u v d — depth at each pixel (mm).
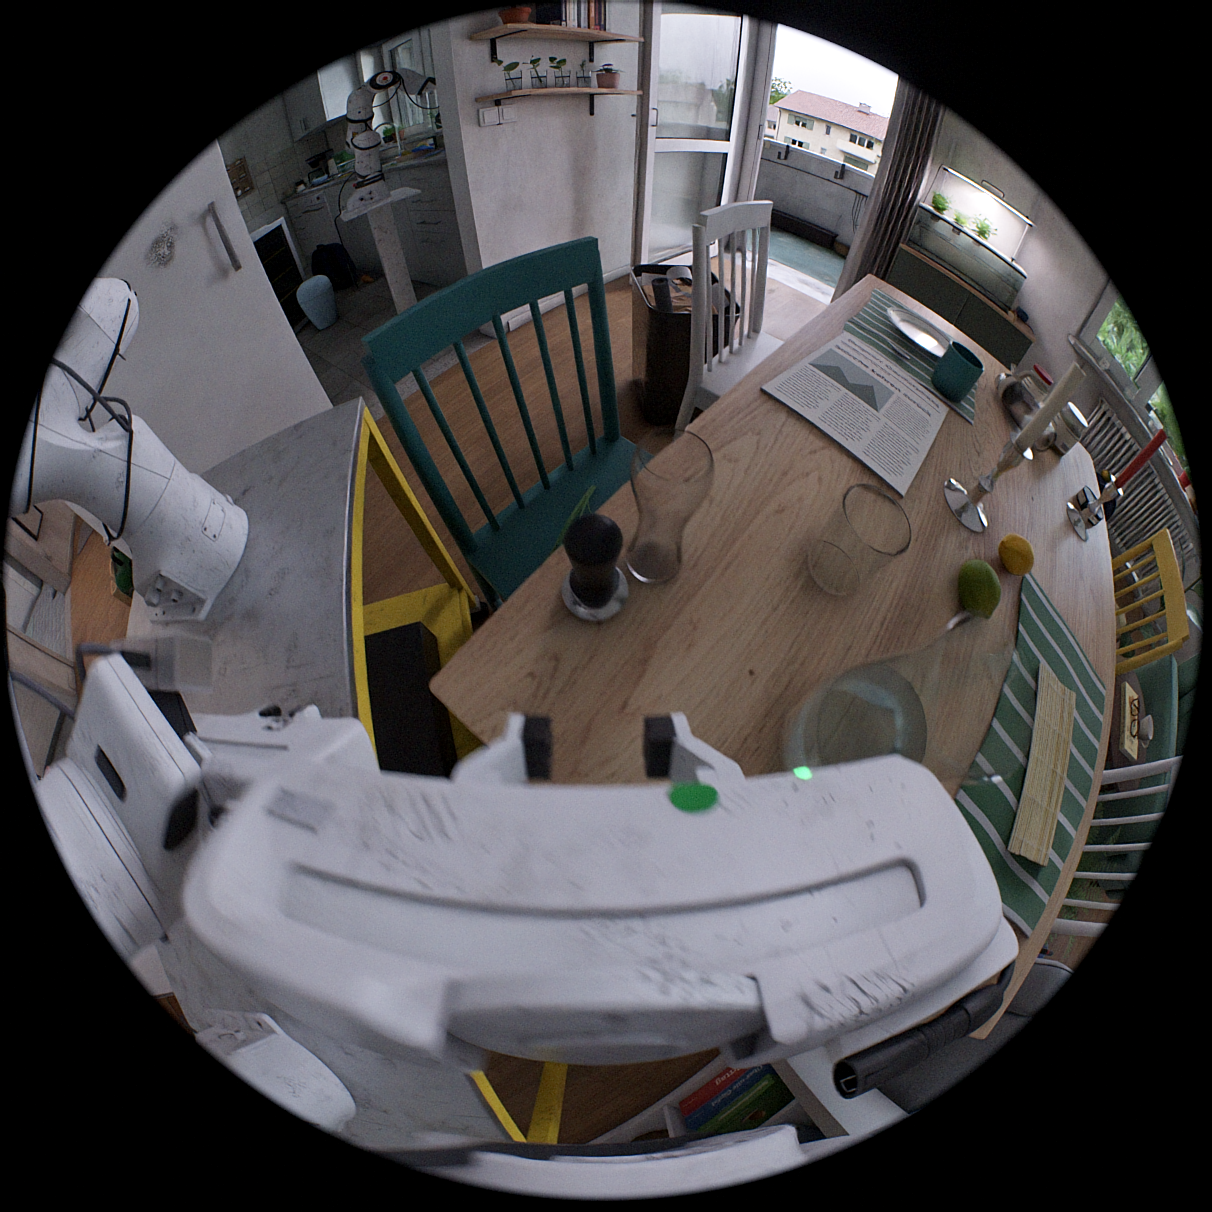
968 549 418
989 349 1239
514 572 731
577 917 69
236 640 347
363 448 485
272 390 1002
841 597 390
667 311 1039
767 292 2022
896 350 582
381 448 557
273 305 802
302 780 93
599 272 538
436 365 1670
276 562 384
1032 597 389
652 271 1187
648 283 1136
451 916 66
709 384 938
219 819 113
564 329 1761
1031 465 505
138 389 558
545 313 1833
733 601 388
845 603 388
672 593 391
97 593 1216
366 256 2078
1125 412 801
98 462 165
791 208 2584
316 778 95
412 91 653
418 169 1208
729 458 458
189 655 125
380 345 392
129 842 64
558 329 1762
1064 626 369
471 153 890
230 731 172
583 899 71
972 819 287
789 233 2686
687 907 70
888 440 480
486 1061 645
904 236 1212
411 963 52
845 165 1824
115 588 961
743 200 1940
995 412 560
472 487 665
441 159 1078
